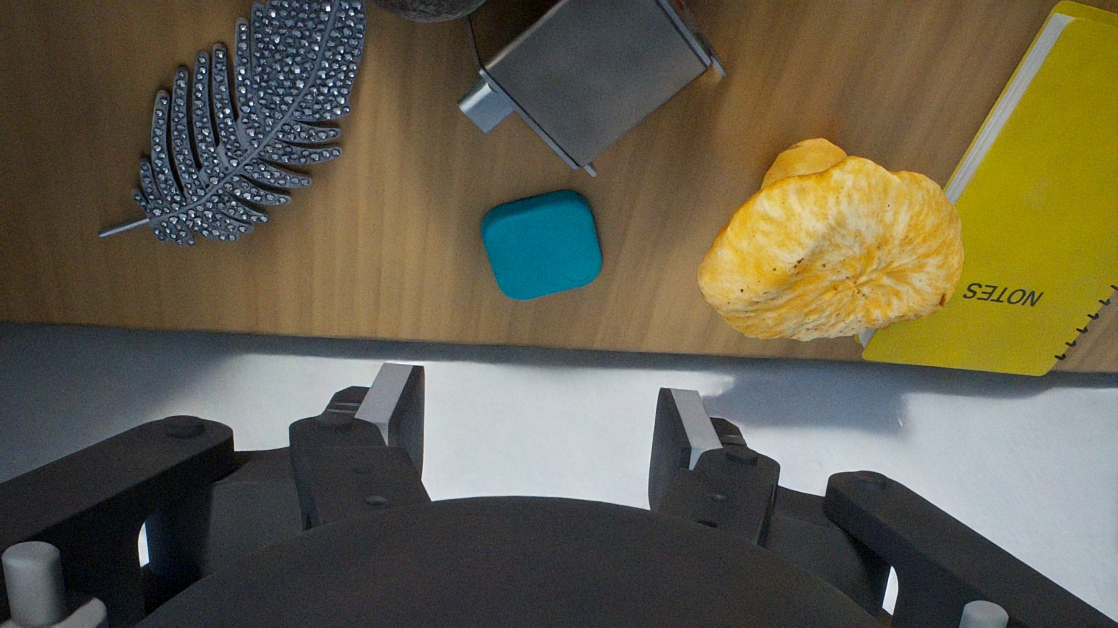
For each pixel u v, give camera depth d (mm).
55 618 109
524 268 375
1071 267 434
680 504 126
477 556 59
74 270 342
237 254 351
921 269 345
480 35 293
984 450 486
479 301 392
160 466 130
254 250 352
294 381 394
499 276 375
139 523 126
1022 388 521
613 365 448
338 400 177
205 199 326
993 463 483
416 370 184
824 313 358
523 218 357
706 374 461
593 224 367
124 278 349
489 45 289
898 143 378
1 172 310
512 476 398
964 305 438
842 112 362
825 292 350
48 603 108
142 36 289
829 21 333
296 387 393
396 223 356
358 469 124
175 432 139
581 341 420
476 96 309
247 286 363
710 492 131
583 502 68
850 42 341
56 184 317
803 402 469
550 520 64
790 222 325
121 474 126
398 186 345
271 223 345
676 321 423
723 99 347
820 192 322
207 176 321
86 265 342
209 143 313
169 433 139
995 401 509
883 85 357
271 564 63
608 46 292
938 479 466
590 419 426
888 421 478
